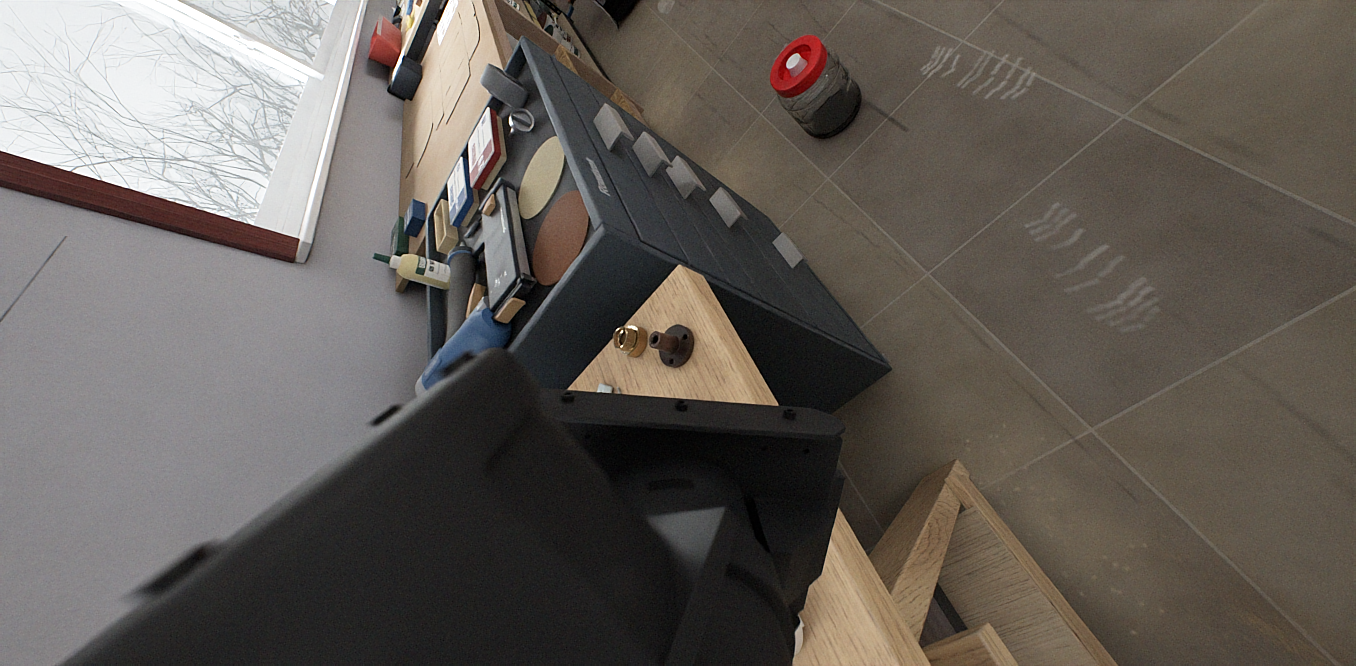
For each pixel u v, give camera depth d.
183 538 0.650
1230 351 0.736
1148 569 0.743
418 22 1.769
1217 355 0.744
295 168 1.347
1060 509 0.834
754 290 0.655
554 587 0.053
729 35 1.863
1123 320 0.833
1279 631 0.644
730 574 0.106
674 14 2.209
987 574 0.691
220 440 0.753
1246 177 0.768
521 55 0.801
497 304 0.558
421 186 1.270
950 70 1.173
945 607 0.691
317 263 1.109
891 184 1.214
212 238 0.963
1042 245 0.947
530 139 0.703
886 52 1.320
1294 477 0.665
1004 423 0.922
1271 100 0.768
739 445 0.153
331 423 0.884
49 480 0.604
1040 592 0.646
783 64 1.272
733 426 0.142
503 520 0.051
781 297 0.738
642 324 0.431
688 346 0.372
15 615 0.521
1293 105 0.750
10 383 0.640
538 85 0.670
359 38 2.066
